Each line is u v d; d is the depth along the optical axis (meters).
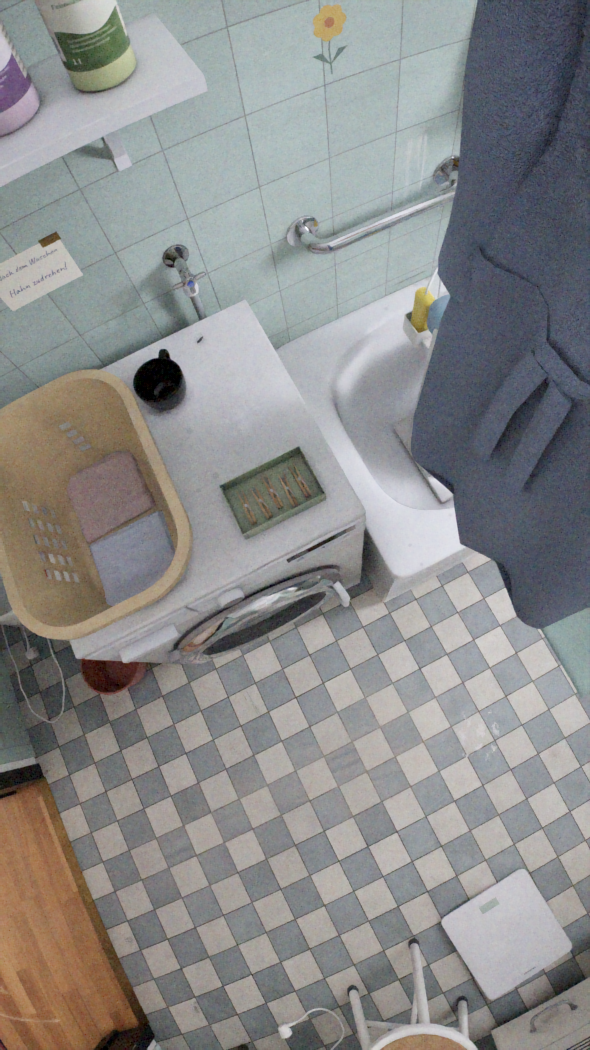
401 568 1.242
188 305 1.161
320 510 0.986
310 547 1.006
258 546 0.976
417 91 0.918
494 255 0.534
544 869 1.491
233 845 1.588
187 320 1.201
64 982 1.491
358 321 1.446
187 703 1.724
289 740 1.666
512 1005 1.380
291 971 1.466
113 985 1.482
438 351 0.771
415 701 1.668
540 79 0.351
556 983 1.386
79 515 1.011
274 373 1.077
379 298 1.467
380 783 1.607
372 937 1.478
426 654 1.707
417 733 1.640
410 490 1.726
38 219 0.820
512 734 1.614
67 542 0.971
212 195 0.940
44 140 0.554
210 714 1.709
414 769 1.611
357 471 1.321
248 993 1.454
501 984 1.384
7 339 1.003
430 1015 1.394
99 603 0.937
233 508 0.998
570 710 1.618
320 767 1.635
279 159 0.933
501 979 1.389
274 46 0.739
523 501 0.763
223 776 1.650
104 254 0.944
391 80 0.876
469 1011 1.387
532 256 0.501
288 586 1.158
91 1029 1.439
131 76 0.575
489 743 1.613
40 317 0.997
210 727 1.697
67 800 1.663
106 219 0.882
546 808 1.542
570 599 0.769
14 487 0.906
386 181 1.094
